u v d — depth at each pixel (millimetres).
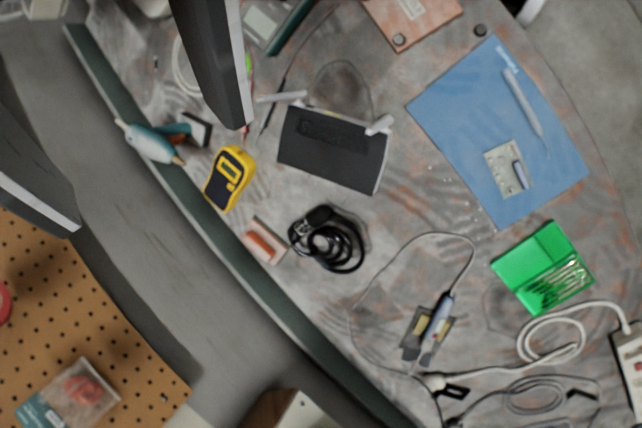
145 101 551
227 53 64
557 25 831
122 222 462
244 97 79
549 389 469
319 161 429
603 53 796
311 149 426
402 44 338
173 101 523
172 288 474
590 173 320
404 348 538
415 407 621
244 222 572
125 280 419
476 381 525
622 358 348
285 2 350
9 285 266
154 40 484
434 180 409
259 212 548
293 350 582
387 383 616
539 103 314
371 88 390
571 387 448
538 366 459
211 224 562
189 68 481
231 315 529
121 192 485
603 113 880
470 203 402
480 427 578
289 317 579
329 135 408
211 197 541
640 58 735
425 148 396
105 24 514
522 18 770
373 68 378
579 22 791
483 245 418
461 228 421
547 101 312
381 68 374
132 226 473
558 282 384
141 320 406
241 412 436
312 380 571
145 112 563
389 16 332
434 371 552
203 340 464
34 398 208
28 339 257
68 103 468
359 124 389
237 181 502
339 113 421
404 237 461
